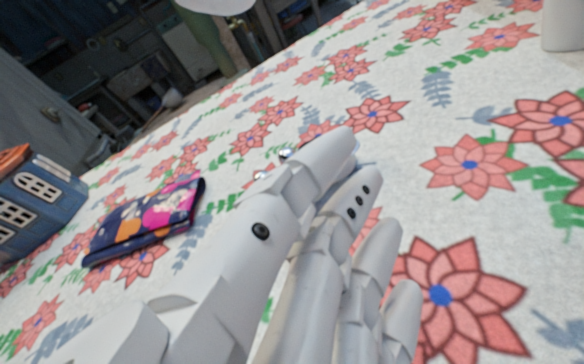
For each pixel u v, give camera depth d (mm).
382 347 68
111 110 4076
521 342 98
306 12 4503
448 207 147
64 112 1620
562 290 103
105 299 224
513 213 131
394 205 164
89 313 220
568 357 91
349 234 70
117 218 269
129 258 251
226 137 350
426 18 336
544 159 143
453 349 105
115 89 3480
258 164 268
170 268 215
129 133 1659
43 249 357
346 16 501
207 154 339
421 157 181
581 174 129
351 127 242
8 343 241
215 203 252
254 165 270
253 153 288
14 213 337
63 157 1380
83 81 3730
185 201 246
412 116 215
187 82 4285
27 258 360
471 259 125
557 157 140
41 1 3137
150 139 501
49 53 3387
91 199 412
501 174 147
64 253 320
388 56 308
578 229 115
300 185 59
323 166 64
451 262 127
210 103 493
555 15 178
